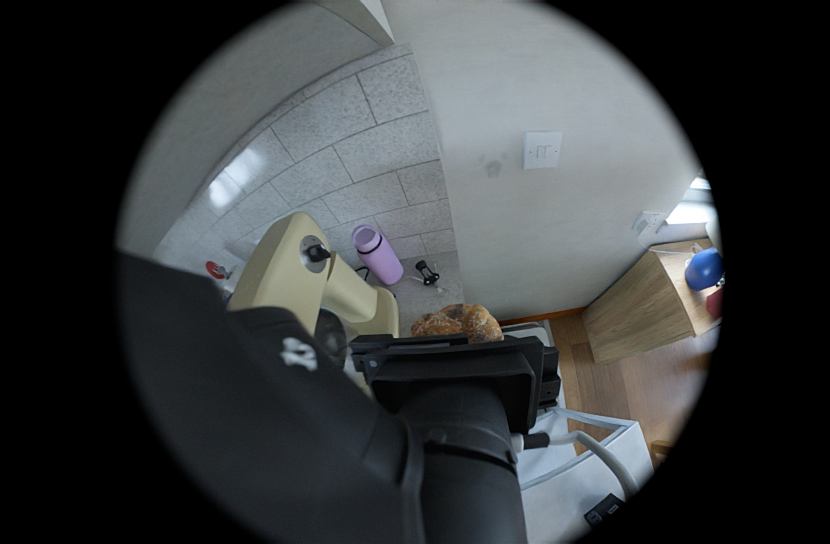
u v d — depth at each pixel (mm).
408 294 543
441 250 578
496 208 440
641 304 540
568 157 293
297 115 234
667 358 653
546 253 584
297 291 250
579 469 240
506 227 494
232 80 52
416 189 395
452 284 521
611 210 385
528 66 166
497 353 90
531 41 129
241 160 280
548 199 397
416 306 516
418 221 478
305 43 62
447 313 181
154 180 64
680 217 317
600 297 870
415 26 134
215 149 163
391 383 107
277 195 380
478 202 429
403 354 102
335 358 321
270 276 213
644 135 184
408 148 313
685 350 587
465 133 289
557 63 147
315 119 247
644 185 284
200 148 110
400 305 531
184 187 175
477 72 192
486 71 188
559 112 220
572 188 357
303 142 281
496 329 156
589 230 468
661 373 634
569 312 1090
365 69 186
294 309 239
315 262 294
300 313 249
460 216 470
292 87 155
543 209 426
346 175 358
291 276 243
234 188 336
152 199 83
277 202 398
